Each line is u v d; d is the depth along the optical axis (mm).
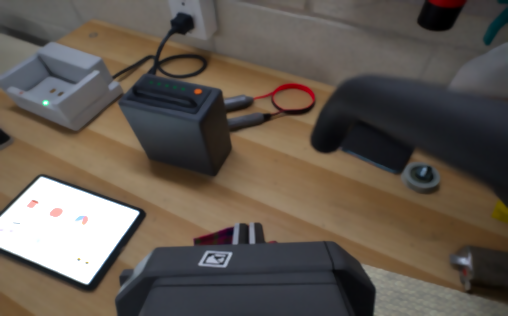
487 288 397
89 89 560
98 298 407
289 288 134
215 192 495
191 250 162
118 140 564
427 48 492
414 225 452
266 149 542
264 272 145
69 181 516
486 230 445
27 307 404
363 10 491
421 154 526
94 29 780
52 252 437
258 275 144
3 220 468
